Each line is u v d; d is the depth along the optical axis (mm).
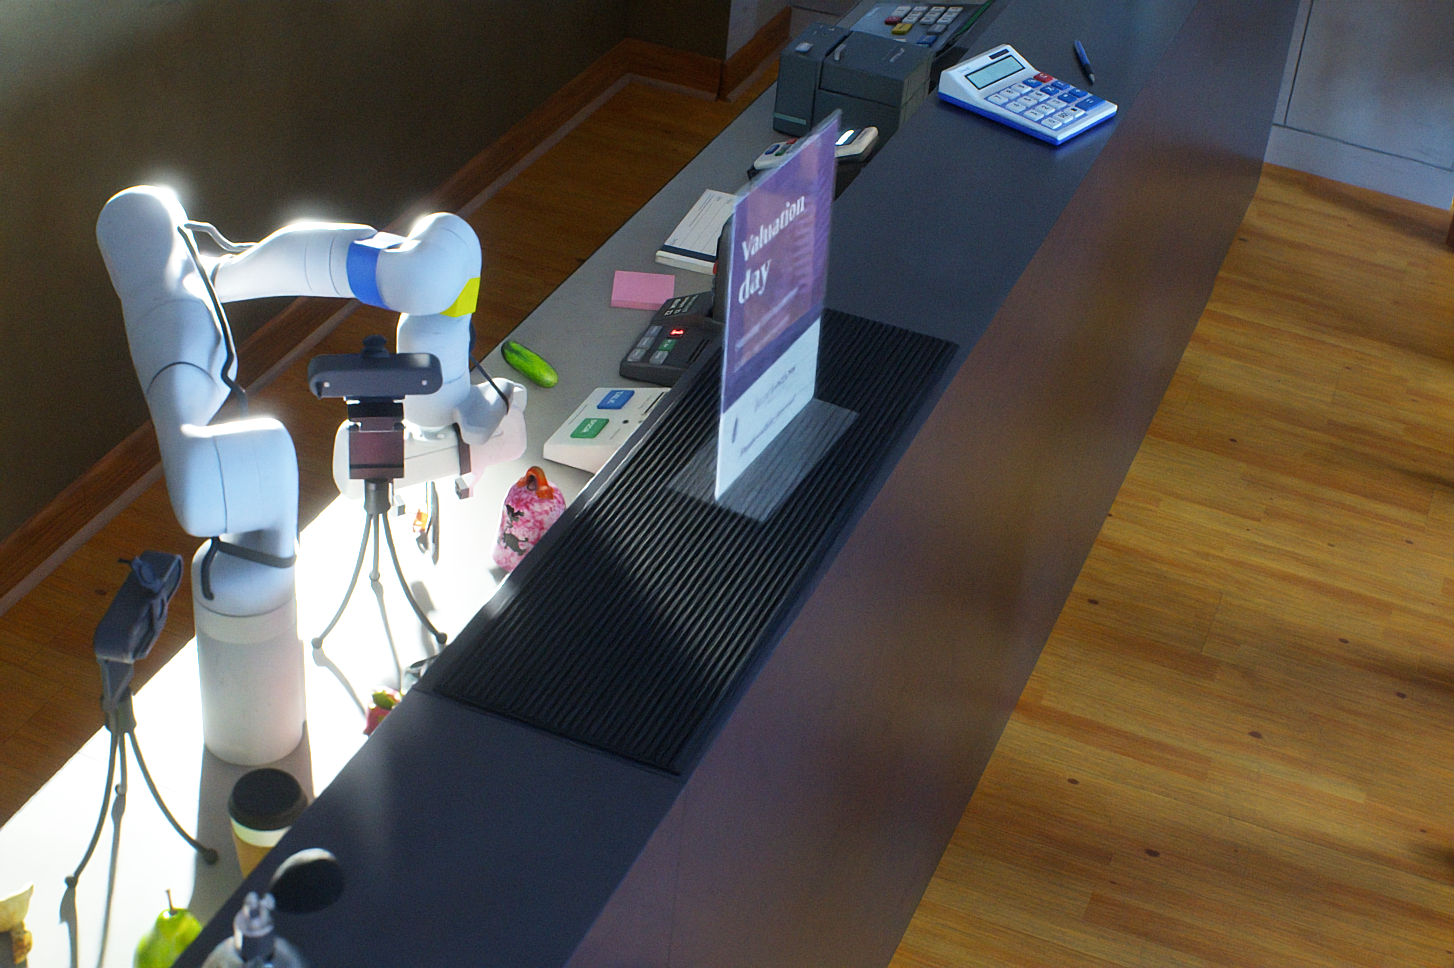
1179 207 3658
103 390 3586
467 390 2136
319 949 1476
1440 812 3343
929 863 3061
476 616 1801
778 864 2068
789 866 2121
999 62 2794
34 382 3387
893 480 2053
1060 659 3588
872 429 2088
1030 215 2512
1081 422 3231
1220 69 3675
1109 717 3473
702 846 1760
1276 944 3073
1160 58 2956
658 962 1734
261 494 1785
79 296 3439
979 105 2723
